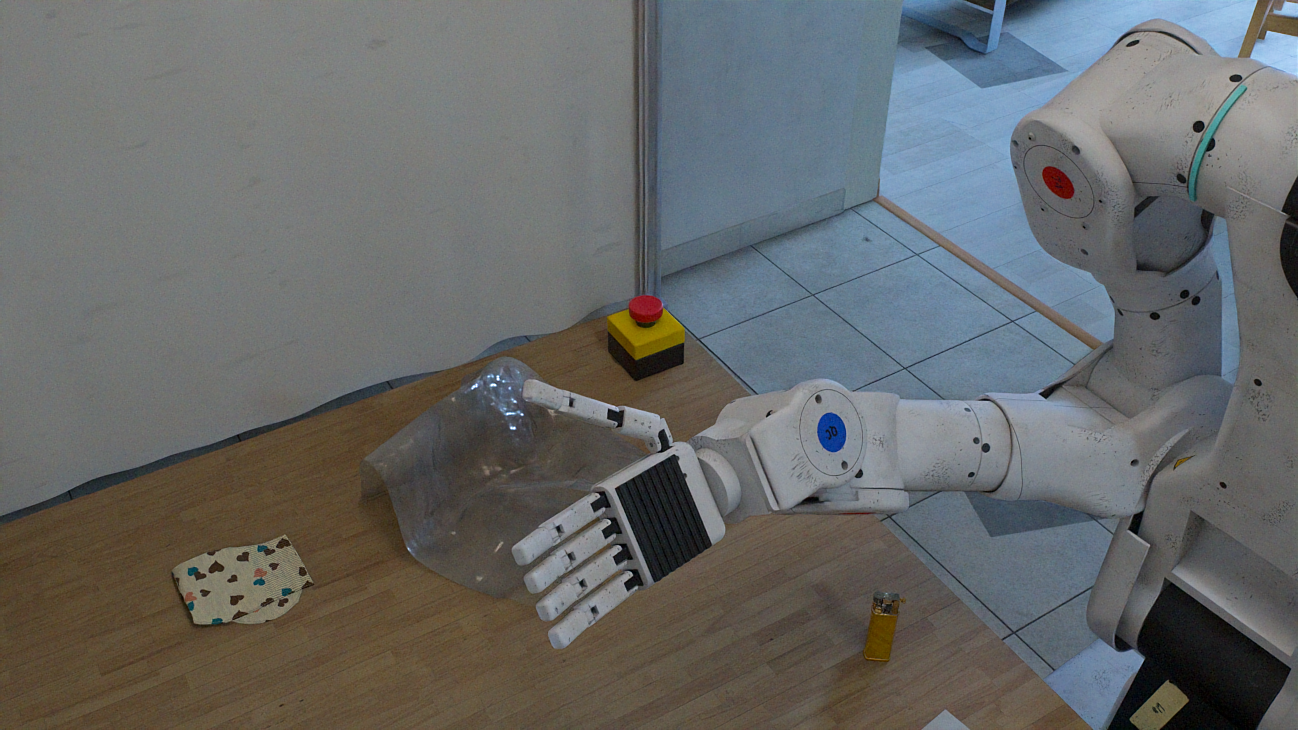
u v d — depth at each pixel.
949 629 1.144
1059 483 1.004
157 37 1.074
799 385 0.902
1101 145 0.856
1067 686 1.588
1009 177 3.371
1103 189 0.868
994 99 3.743
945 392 2.645
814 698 1.083
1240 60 0.808
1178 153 0.813
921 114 3.664
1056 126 0.870
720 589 1.181
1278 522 0.892
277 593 1.169
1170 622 1.037
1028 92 3.782
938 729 1.058
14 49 1.024
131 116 1.098
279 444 1.341
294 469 1.310
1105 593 1.066
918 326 2.832
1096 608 1.081
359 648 1.124
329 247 1.293
